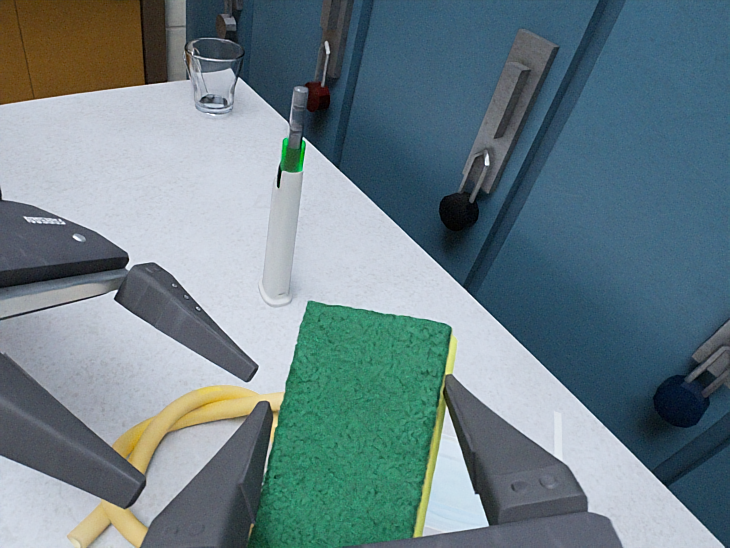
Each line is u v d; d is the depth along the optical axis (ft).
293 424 0.625
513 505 0.395
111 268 0.752
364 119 2.388
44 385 1.198
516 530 0.361
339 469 0.592
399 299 1.680
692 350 1.473
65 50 3.208
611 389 1.759
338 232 1.877
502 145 1.768
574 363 1.859
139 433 1.105
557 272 1.797
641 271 1.536
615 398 1.756
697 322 1.435
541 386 1.523
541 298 1.893
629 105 1.402
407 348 0.609
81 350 1.294
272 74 2.918
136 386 1.254
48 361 1.249
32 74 3.171
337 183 2.118
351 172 2.609
